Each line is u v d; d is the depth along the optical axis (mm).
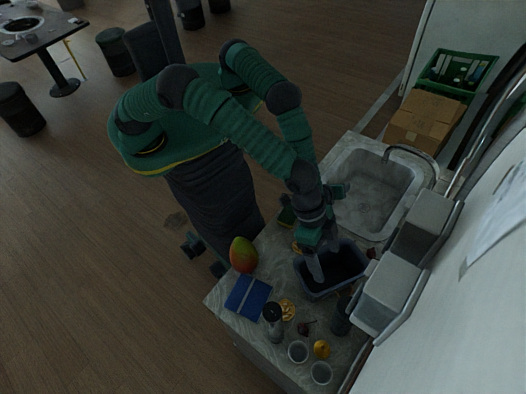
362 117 2710
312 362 910
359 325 705
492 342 205
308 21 3908
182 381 1634
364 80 3027
